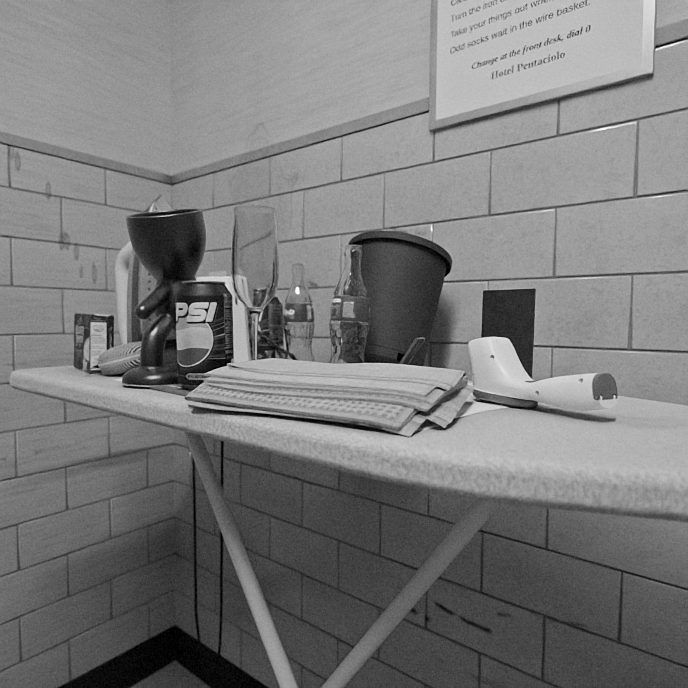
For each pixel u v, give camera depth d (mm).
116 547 1259
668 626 664
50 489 1132
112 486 1245
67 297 1146
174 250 606
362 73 948
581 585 730
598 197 699
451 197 838
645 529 677
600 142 696
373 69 932
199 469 724
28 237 1079
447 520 862
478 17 790
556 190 734
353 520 991
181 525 1366
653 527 671
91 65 1173
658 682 673
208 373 493
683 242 640
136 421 1289
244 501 1197
